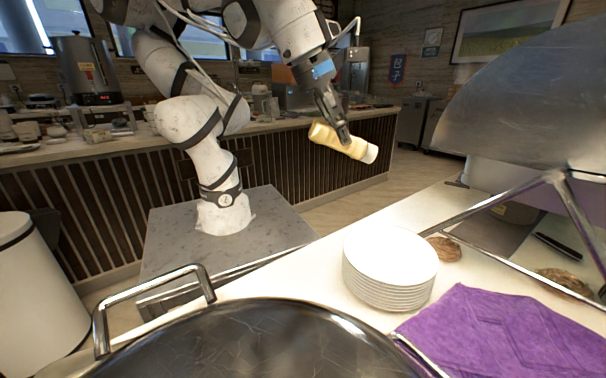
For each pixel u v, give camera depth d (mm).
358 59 416
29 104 2559
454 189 898
